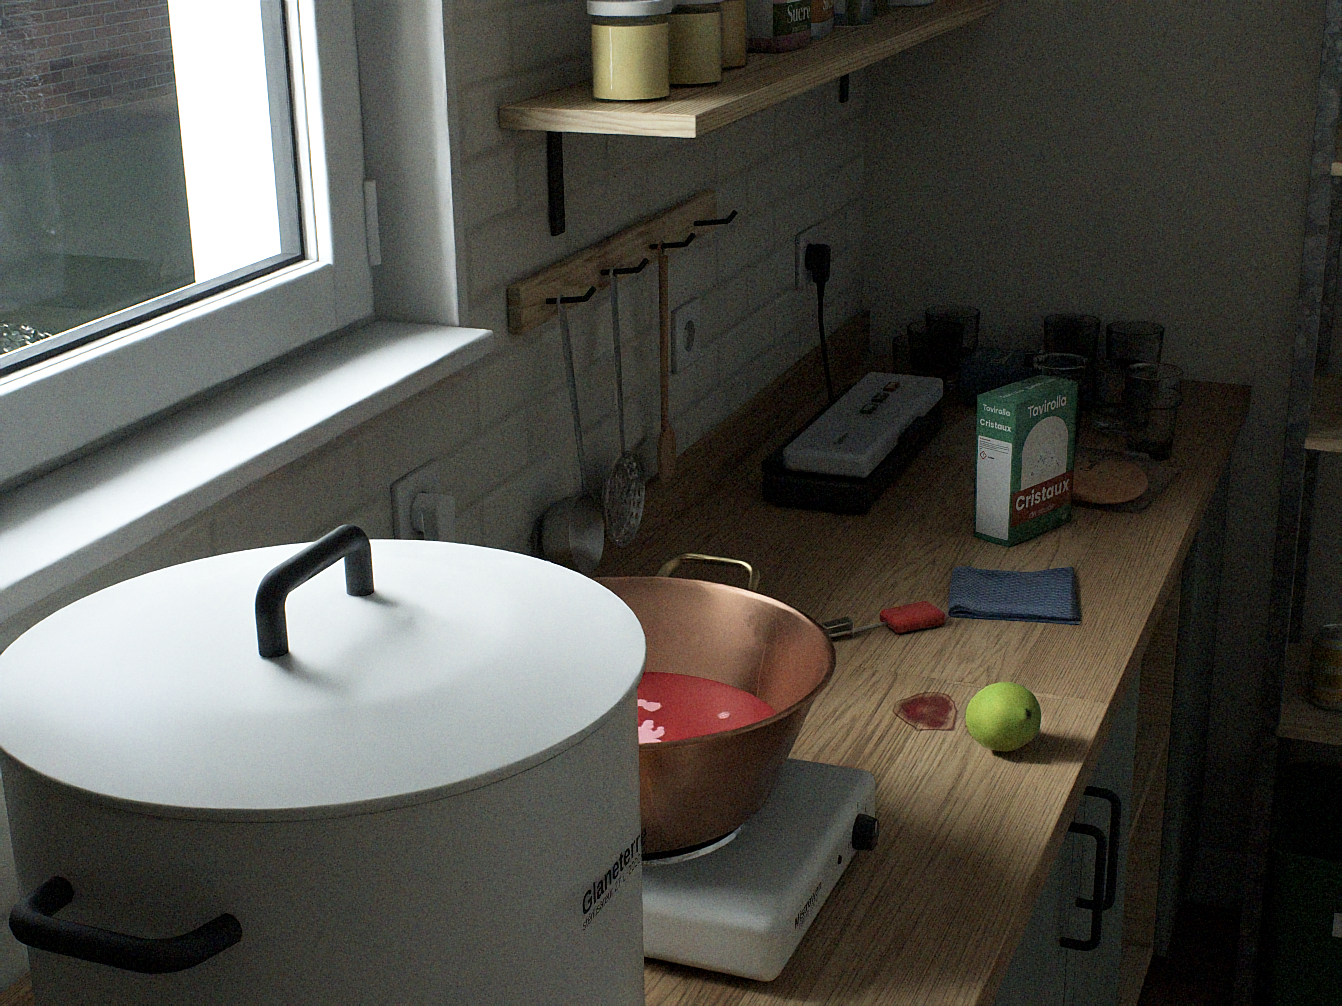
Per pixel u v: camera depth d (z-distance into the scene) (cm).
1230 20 283.4
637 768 110.0
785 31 228.6
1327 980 289.7
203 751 95.9
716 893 149.2
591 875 103.8
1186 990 304.9
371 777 94.2
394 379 172.6
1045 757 183.8
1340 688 281.1
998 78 298.6
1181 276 297.8
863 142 309.4
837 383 303.5
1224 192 291.4
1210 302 297.4
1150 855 290.0
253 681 101.4
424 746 96.5
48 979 103.4
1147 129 292.7
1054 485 239.2
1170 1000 302.5
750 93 198.3
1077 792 181.3
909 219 311.0
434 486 187.4
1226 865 324.7
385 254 190.8
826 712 193.7
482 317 194.6
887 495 254.1
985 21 296.6
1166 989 305.3
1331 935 286.9
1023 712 181.2
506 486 204.0
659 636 173.0
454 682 101.4
